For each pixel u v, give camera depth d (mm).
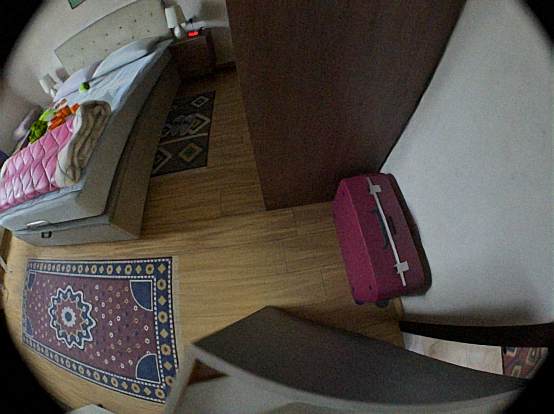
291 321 642
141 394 606
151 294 921
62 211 651
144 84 1202
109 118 843
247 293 959
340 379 184
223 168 1345
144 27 1322
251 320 413
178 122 1538
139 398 591
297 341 352
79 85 1160
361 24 349
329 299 938
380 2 294
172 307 901
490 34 224
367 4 302
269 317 562
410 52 410
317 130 667
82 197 641
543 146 188
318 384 158
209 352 157
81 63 1289
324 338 476
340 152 796
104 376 608
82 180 632
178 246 1077
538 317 169
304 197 1107
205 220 1160
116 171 939
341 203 930
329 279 990
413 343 777
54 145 671
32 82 1079
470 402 93
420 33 354
